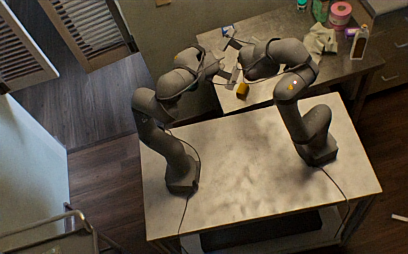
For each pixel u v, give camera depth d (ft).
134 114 4.151
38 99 10.095
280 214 4.693
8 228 5.742
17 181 6.449
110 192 8.299
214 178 5.005
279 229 6.482
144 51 6.572
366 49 5.699
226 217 4.706
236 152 5.150
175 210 4.865
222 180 4.971
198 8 6.111
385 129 7.989
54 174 8.014
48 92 10.166
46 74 6.774
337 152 4.765
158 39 6.429
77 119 9.520
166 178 4.852
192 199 4.904
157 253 7.434
